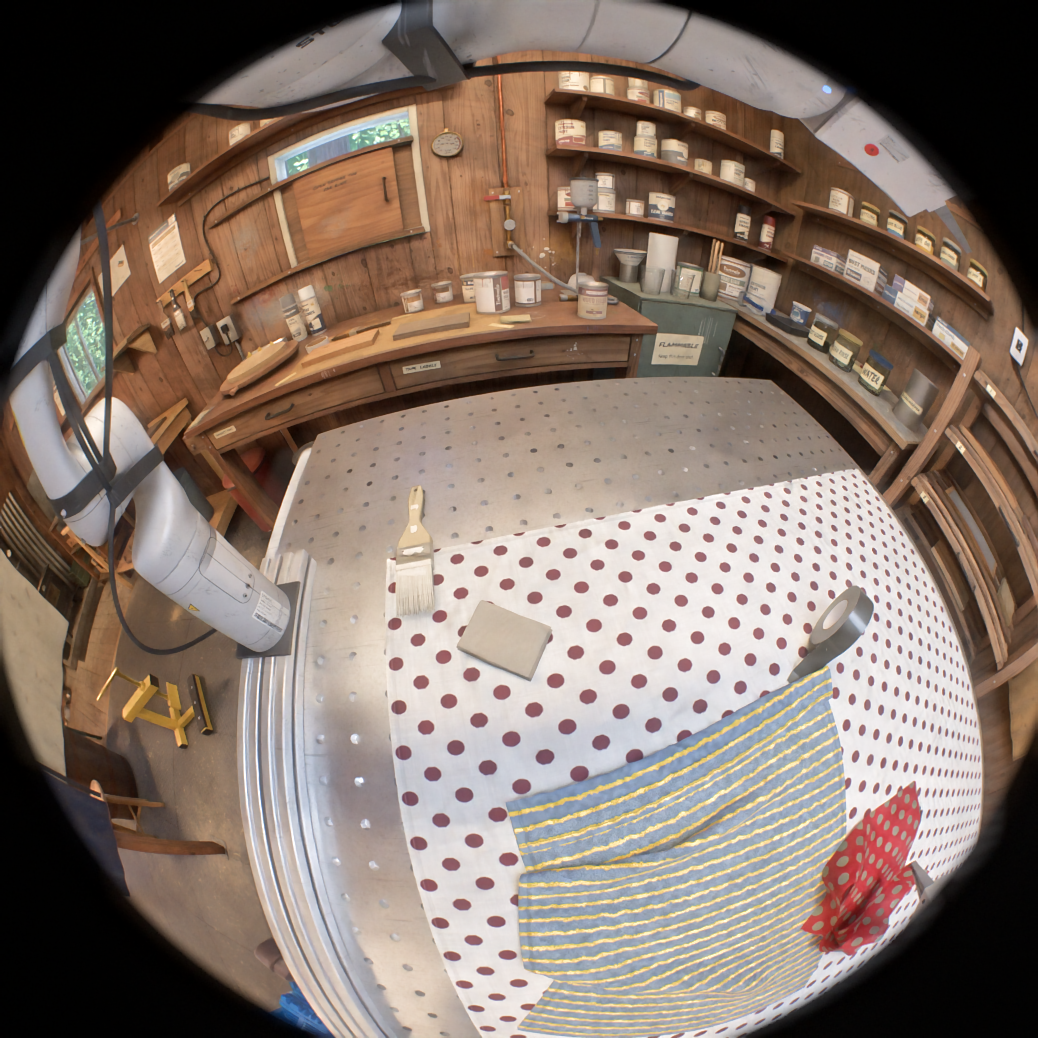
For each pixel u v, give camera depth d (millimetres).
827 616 316
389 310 1038
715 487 497
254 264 703
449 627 373
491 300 814
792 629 339
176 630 1093
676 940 127
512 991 95
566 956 126
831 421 1018
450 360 814
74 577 919
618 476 515
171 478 165
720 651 336
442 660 349
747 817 197
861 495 482
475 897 186
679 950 115
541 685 330
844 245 533
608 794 249
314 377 714
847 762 213
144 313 521
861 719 242
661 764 262
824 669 275
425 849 219
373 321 957
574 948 134
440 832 232
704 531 443
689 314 928
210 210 381
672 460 538
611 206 793
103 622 1012
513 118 512
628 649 349
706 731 277
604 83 318
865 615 242
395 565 427
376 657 350
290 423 825
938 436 322
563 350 850
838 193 337
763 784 220
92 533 86
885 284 417
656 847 210
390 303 1068
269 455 1466
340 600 396
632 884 185
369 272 935
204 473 1377
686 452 551
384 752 283
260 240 633
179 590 183
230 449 809
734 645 338
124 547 1282
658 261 866
